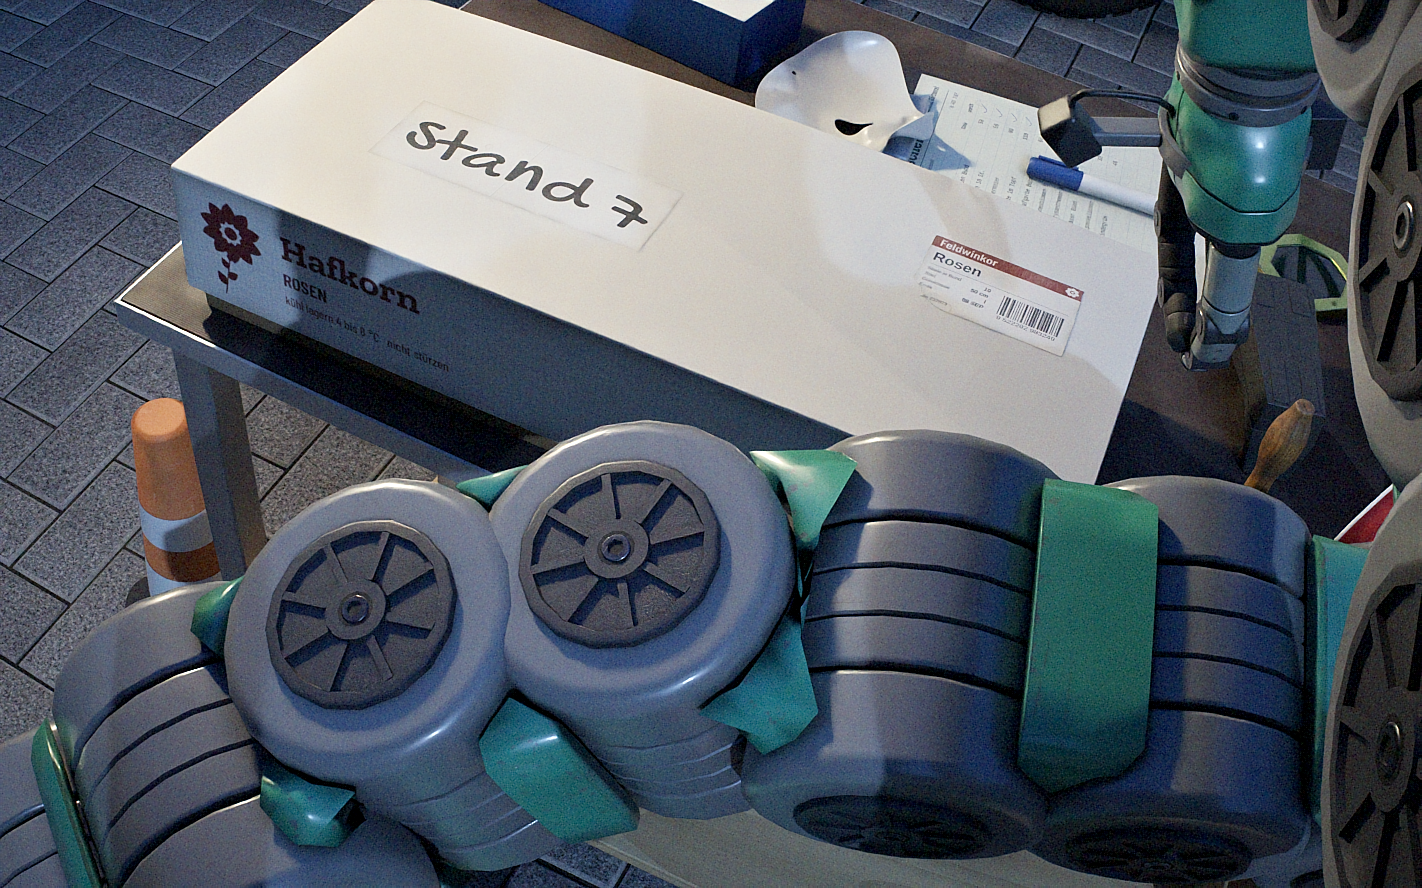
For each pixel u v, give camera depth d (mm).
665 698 374
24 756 444
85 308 2067
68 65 2480
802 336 867
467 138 960
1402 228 198
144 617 428
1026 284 925
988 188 1200
